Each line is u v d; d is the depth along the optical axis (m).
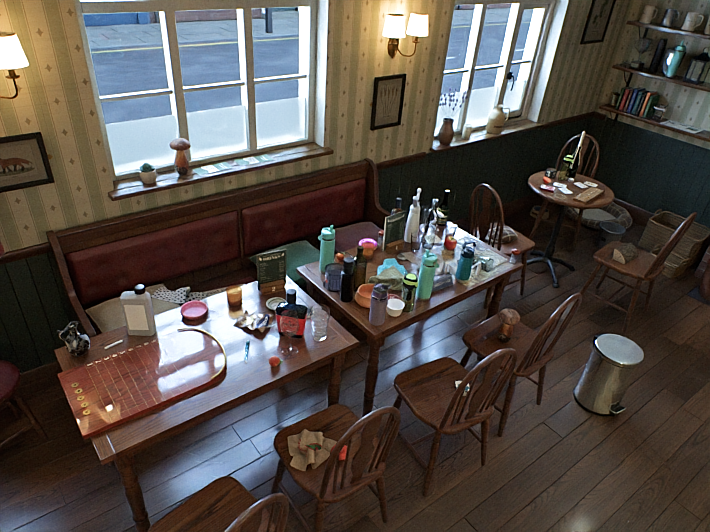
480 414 2.398
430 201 4.257
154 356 2.133
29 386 2.873
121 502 2.408
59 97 2.299
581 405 3.071
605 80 4.964
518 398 3.101
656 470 2.737
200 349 2.183
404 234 3.140
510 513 2.484
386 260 2.850
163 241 2.834
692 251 4.401
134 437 1.826
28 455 2.580
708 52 4.243
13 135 2.259
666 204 4.862
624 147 5.012
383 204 3.930
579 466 2.728
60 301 2.762
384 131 3.573
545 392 3.155
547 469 2.701
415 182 4.029
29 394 2.896
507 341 2.814
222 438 2.736
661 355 3.505
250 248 3.223
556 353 3.456
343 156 3.460
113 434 1.831
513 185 4.899
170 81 2.693
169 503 2.419
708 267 4.004
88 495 2.426
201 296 2.955
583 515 2.498
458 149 4.149
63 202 2.526
